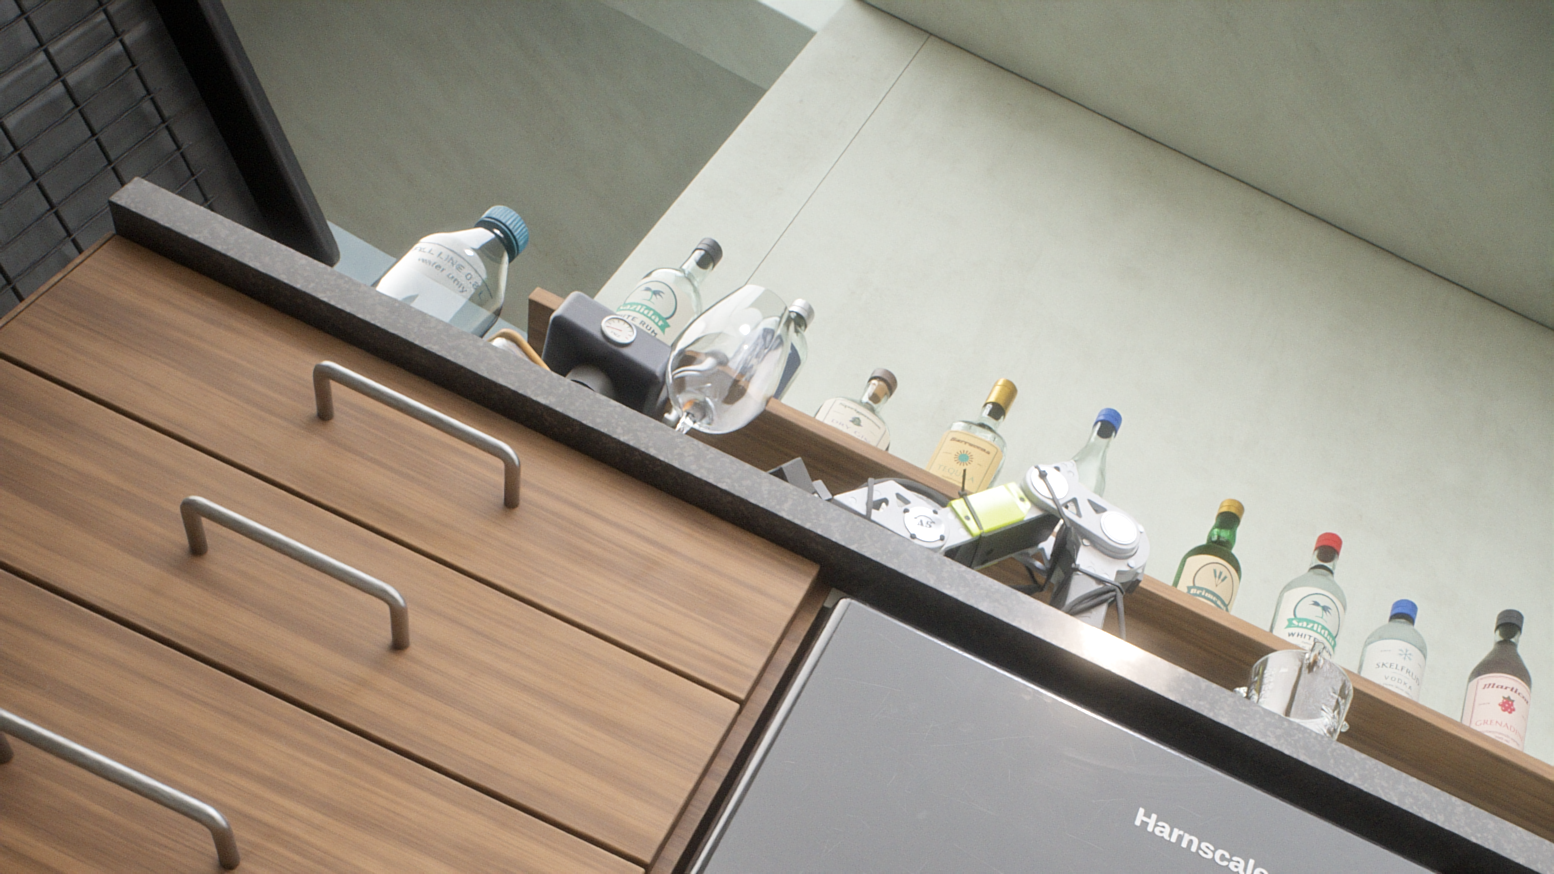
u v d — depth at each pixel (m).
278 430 0.884
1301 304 2.266
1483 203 2.286
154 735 0.763
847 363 1.941
